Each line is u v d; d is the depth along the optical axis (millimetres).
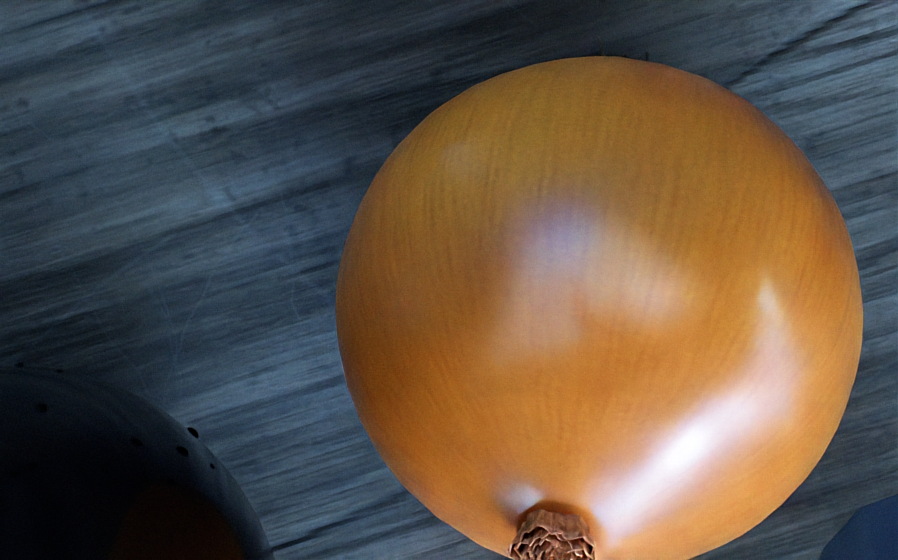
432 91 371
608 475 308
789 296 311
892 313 385
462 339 308
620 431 306
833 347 319
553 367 304
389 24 368
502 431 309
